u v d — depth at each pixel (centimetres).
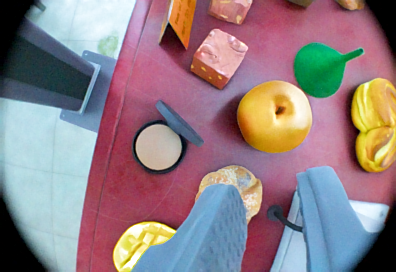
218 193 6.1
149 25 25.1
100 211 24.4
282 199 26.3
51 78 61.1
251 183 23.8
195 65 23.6
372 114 23.6
